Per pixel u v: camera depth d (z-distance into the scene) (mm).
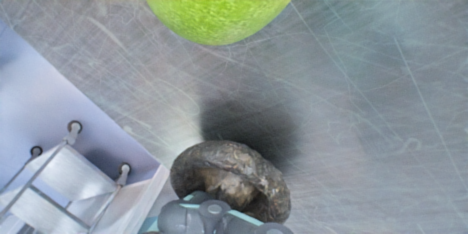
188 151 256
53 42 278
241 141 279
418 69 181
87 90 309
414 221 270
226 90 244
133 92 286
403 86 191
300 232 348
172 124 298
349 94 208
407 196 253
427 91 188
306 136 247
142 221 1966
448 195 237
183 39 225
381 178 249
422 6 159
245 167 236
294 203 315
